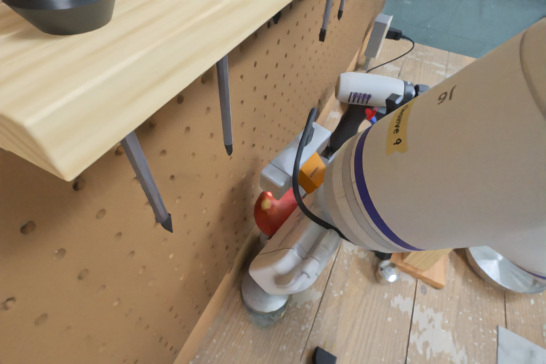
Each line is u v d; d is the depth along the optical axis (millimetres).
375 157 179
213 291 407
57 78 56
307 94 491
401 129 165
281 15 272
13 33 66
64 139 54
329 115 856
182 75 79
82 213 141
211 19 82
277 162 263
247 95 268
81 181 137
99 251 162
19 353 137
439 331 493
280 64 317
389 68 1053
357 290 530
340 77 559
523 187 116
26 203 114
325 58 516
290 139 498
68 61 60
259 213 347
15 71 56
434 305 520
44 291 137
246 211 411
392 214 174
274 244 274
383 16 911
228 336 470
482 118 123
